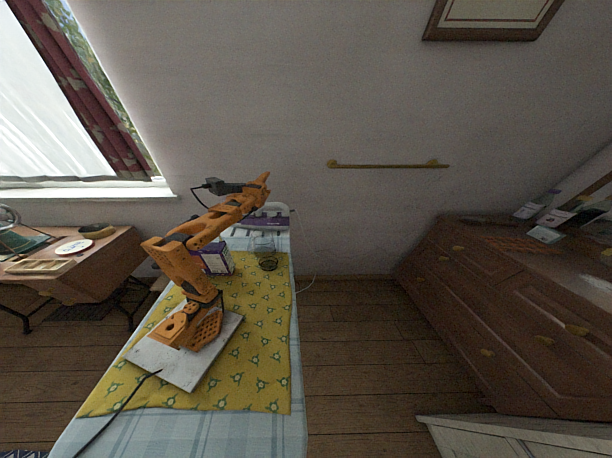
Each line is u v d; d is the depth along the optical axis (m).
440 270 0.940
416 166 0.679
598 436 0.335
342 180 0.789
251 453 0.222
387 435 0.721
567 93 0.573
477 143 0.683
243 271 0.498
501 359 0.681
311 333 1.075
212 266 0.449
